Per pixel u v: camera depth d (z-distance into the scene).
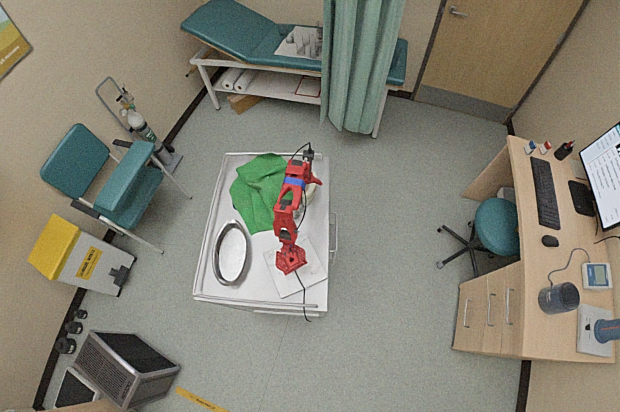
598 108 1.092
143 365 1.142
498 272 1.152
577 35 1.255
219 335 1.521
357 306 1.584
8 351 0.992
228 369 1.414
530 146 1.190
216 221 0.945
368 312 1.561
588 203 1.040
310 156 0.807
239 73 2.335
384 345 1.452
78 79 1.291
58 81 1.163
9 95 0.902
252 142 2.300
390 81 1.678
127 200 1.513
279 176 1.029
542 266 0.925
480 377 1.286
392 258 1.727
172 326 1.547
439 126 2.311
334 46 1.426
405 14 1.786
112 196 1.239
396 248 1.761
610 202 0.850
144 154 1.375
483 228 1.237
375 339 1.474
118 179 1.293
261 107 2.527
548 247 0.963
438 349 1.408
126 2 1.413
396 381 1.337
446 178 2.023
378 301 1.591
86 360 1.030
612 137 0.874
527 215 1.051
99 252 1.426
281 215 0.676
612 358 0.665
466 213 1.858
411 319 1.518
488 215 1.267
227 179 1.036
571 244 0.956
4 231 1.004
